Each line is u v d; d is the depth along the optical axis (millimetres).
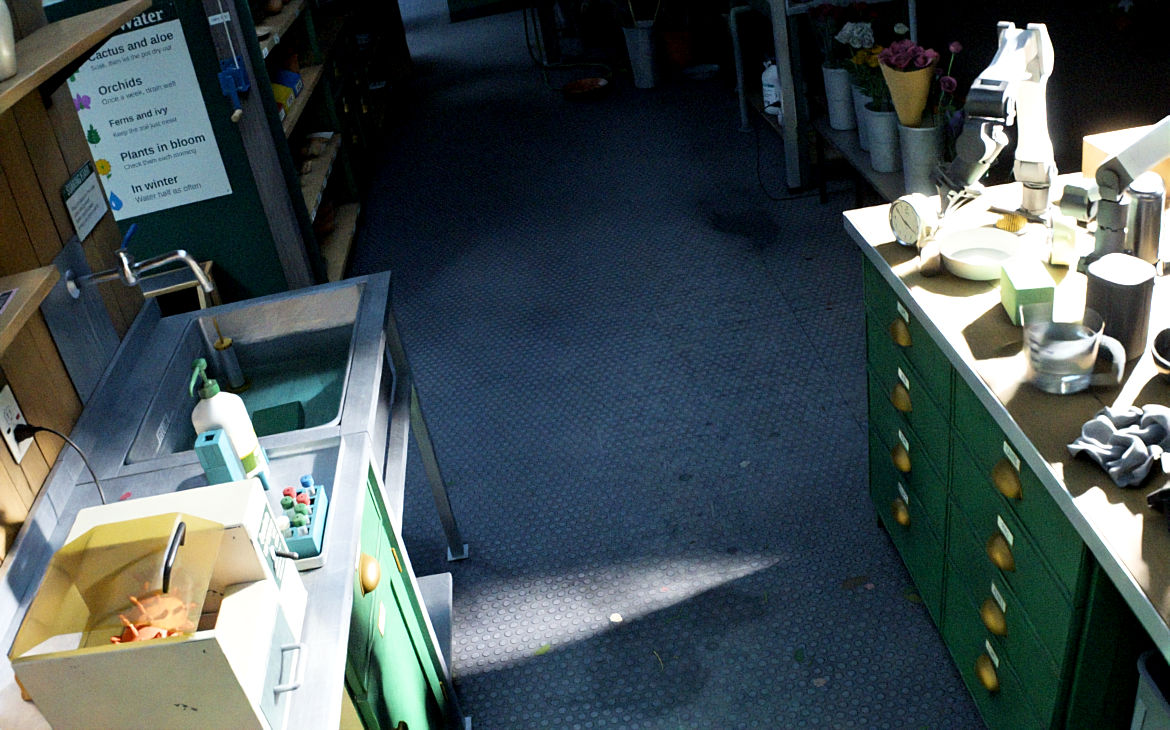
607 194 5125
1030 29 1876
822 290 3941
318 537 1632
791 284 4022
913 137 3474
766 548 2781
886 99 3835
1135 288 1597
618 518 3000
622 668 2505
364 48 6681
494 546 2985
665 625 2605
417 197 5554
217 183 3935
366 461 1876
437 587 2621
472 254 4775
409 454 3461
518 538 2998
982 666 1952
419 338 4156
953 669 2307
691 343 3768
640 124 5977
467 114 6752
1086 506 1400
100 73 3669
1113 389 1617
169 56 3667
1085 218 1771
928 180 3548
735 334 3770
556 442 3379
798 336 3685
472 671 2578
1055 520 1547
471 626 2718
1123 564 1293
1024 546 1693
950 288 1986
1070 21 6664
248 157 3808
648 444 3284
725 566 2752
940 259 2093
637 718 2363
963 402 1882
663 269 4314
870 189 4601
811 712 2286
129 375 2309
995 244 2081
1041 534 1612
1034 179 2119
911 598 2525
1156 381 1612
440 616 2527
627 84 6735
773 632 2519
